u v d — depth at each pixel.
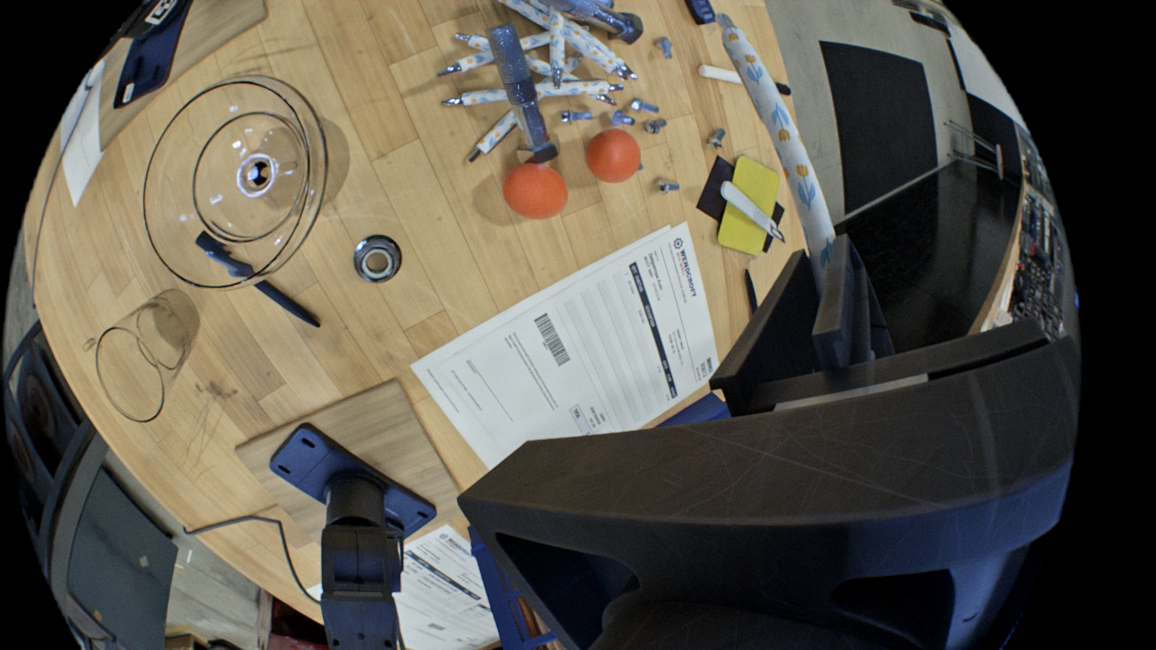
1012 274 0.938
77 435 0.664
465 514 0.071
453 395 0.390
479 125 0.278
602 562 0.075
